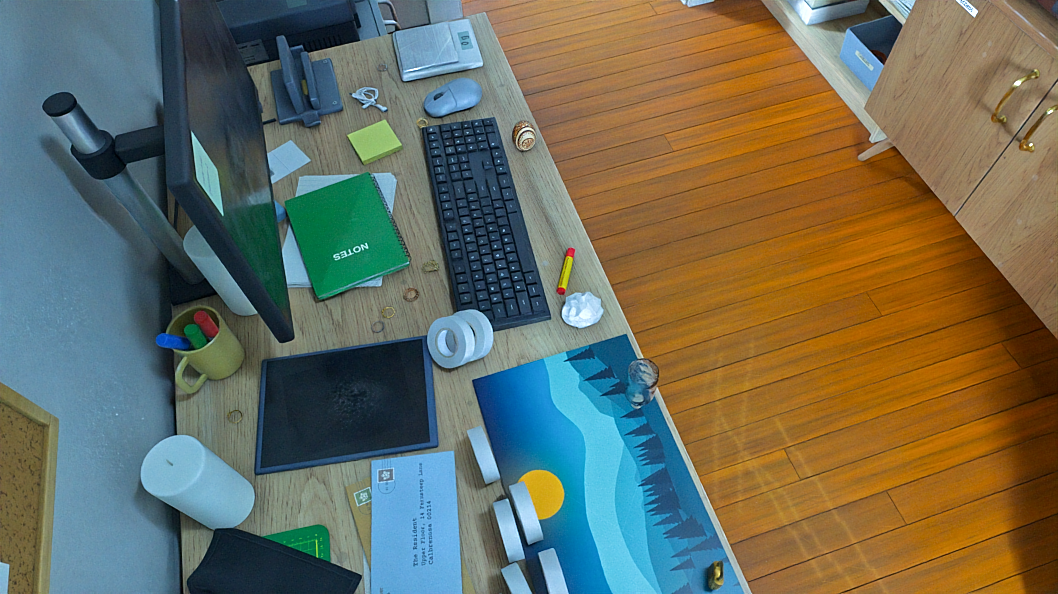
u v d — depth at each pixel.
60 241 0.843
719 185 2.140
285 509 0.902
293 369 1.000
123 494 0.820
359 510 0.891
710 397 1.765
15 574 0.585
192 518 0.900
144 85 1.317
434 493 0.896
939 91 1.719
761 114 2.295
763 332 1.859
